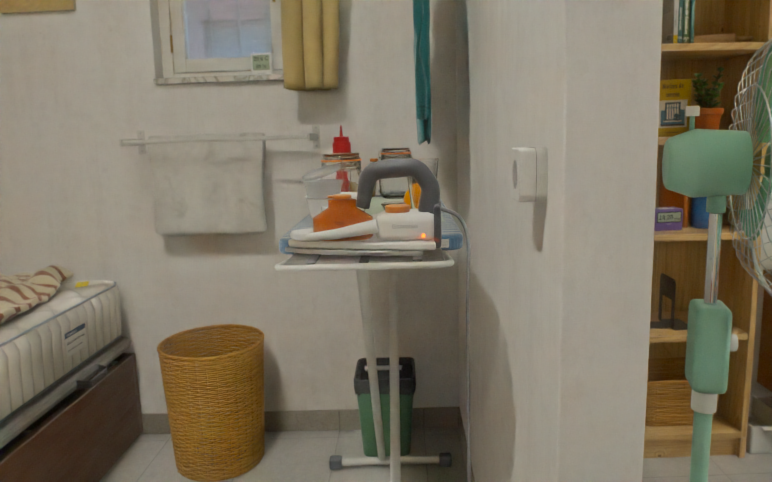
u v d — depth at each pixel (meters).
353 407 2.334
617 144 0.738
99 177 2.197
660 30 0.716
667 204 2.125
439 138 2.167
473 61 1.623
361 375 2.270
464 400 2.114
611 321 0.774
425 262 0.934
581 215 0.752
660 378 2.246
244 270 2.249
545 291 0.852
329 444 2.238
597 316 0.773
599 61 0.722
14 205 2.215
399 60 2.124
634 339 0.778
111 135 2.172
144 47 2.122
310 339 2.291
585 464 0.806
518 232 1.044
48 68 2.135
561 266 0.764
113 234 2.230
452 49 2.117
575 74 0.725
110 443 2.070
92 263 2.248
